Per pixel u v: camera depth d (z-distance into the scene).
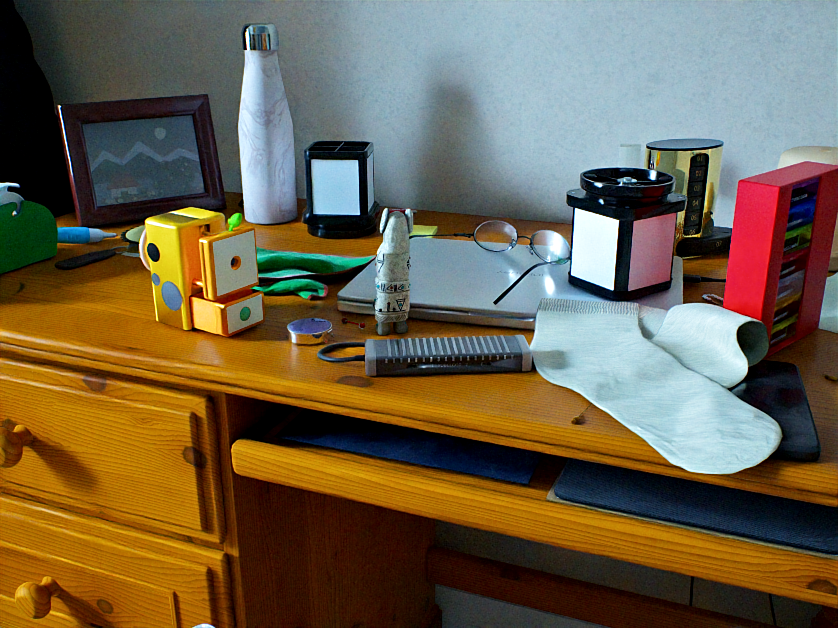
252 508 0.851
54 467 0.870
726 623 1.214
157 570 0.863
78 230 1.066
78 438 0.843
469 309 0.814
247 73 1.109
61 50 1.412
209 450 0.793
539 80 1.145
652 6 1.065
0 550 0.948
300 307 0.868
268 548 0.892
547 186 1.187
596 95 1.124
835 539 0.653
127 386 0.805
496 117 1.182
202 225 0.795
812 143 1.049
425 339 0.742
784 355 0.753
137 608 0.894
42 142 1.316
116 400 0.809
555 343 0.773
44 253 1.009
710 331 0.715
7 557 0.948
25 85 1.291
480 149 1.205
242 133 1.128
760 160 1.077
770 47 1.032
